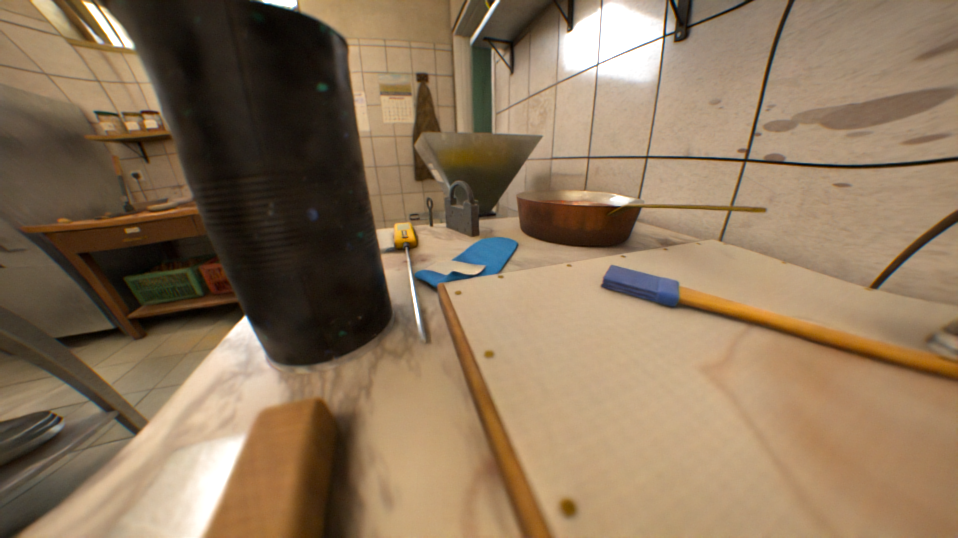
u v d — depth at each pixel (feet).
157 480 0.245
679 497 0.221
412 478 0.317
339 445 0.356
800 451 0.240
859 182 0.732
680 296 0.558
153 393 3.261
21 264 3.442
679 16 1.163
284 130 0.332
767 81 0.921
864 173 0.718
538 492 0.241
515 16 2.488
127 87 4.173
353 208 0.463
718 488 0.222
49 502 2.070
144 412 2.949
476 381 0.393
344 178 0.432
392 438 0.370
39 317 3.778
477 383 0.389
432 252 1.193
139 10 0.226
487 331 0.503
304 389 0.453
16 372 3.628
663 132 1.514
